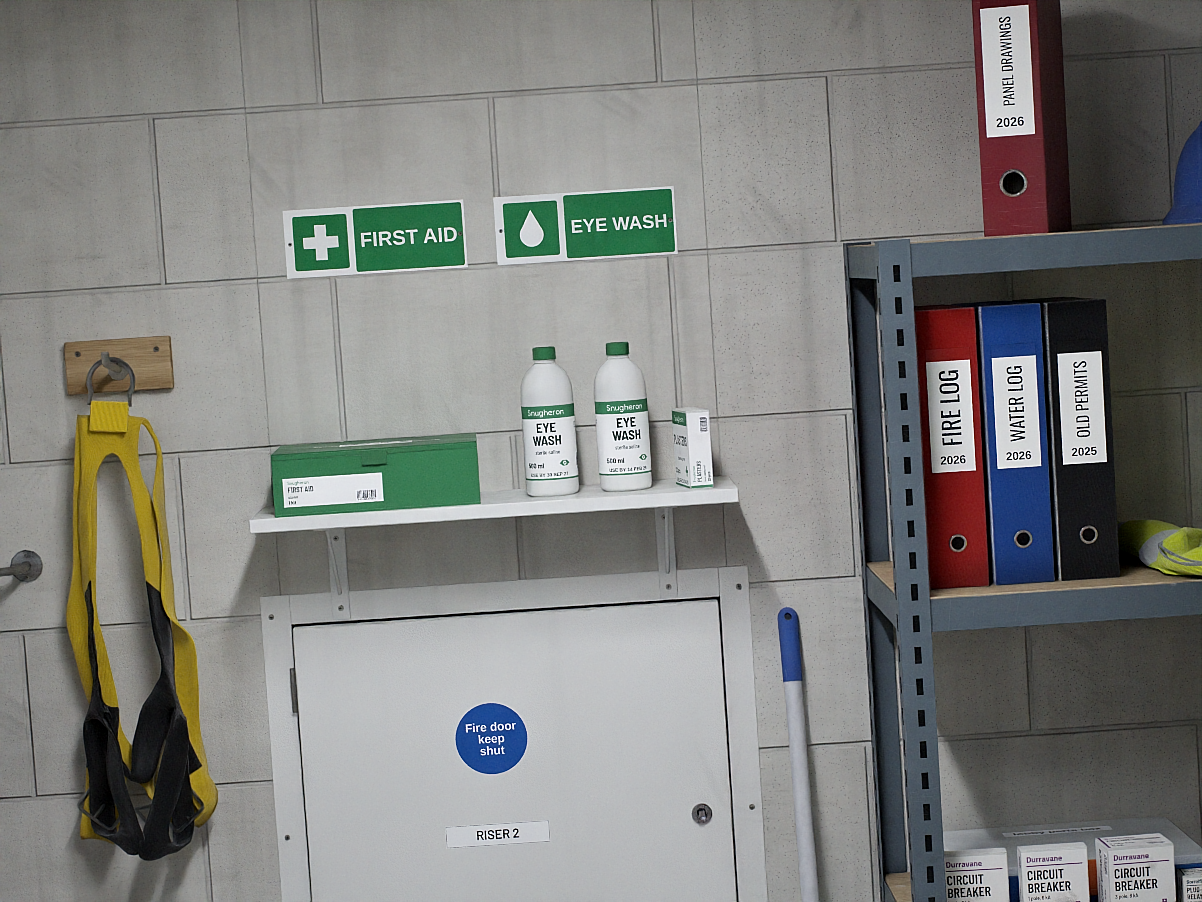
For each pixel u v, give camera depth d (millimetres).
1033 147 3172
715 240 3539
